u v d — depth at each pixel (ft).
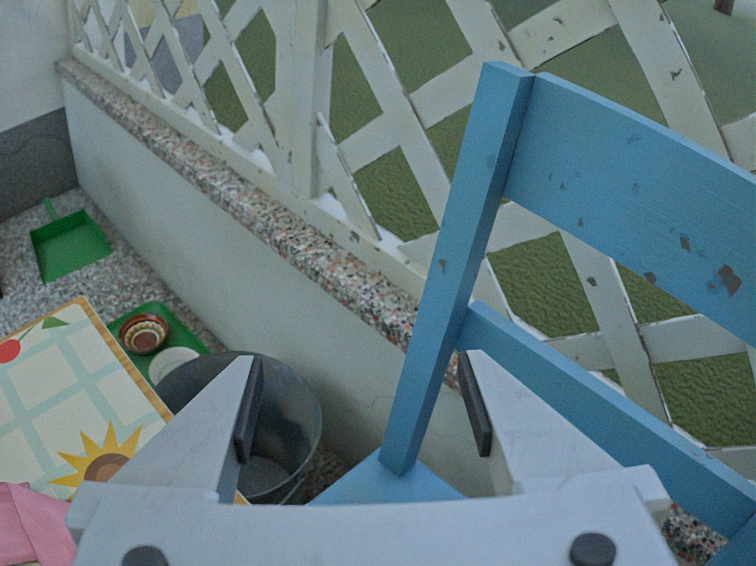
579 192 1.367
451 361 2.508
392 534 0.230
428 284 1.686
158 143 3.676
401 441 2.004
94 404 1.054
